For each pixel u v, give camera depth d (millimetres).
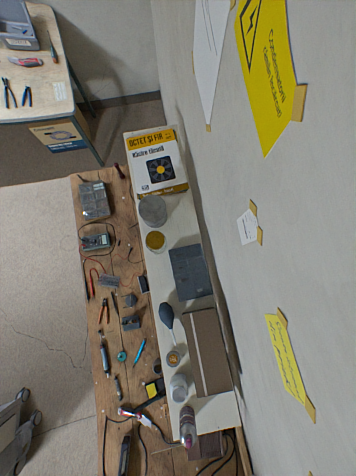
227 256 724
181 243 989
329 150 225
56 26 1585
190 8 650
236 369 958
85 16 1657
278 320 418
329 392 313
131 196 1338
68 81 1532
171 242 990
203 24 545
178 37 872
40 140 2057
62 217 2149
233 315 809
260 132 351
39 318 2002
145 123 2307
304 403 386
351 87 197
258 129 356
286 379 438
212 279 1139
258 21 317
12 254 2093
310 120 244
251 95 360
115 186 1351
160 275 967
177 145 1056
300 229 298
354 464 316
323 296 278
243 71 374
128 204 1333
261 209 404
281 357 439
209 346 835
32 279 2056
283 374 447
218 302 1090
